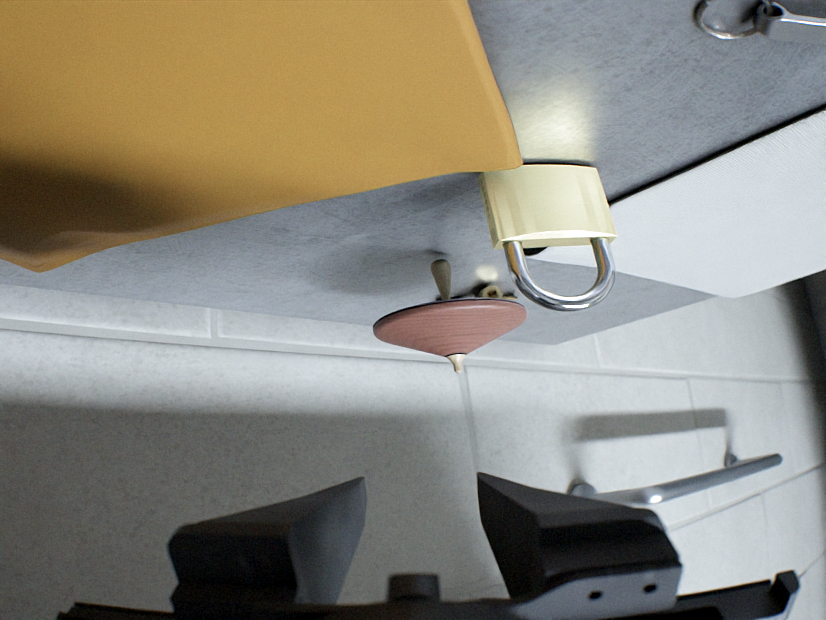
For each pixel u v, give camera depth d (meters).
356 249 0.349
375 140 0.221
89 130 0.190
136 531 0.353
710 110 0.232
